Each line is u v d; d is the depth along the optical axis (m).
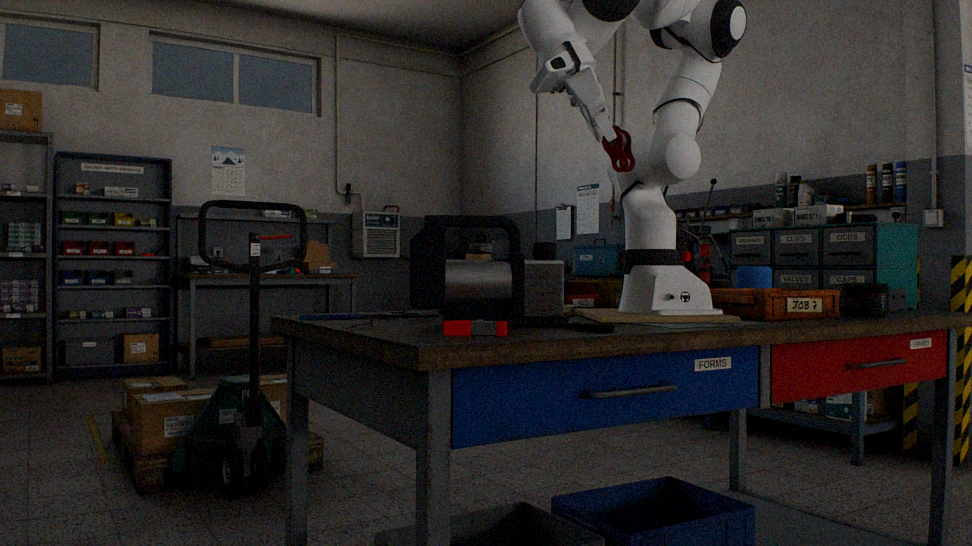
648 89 5.773
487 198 7.817
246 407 2.994
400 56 7.950
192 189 6.846
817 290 1.673
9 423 4.352
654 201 1.653
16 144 6.095
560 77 1.313
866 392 3.902
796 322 1.568
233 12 7.040
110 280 6.470
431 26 7.526
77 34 6.473
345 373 1.400
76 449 3.800
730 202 5.087
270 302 7.218
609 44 6.170
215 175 6.950
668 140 1.552
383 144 7.843
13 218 6.087
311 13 7.181
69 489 3.107
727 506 1.854
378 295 7.811
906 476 3.378
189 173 6.833
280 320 1.646
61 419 4.531
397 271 7.926
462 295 1.400
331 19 7.348
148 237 6.632
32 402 5.057
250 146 7.121
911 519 2.781
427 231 1.375
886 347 1.737
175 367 6.768
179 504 2.961
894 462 3.633
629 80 5.958
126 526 2.688
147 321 6.627
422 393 1.110
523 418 1.193
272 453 3.342
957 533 2.599
